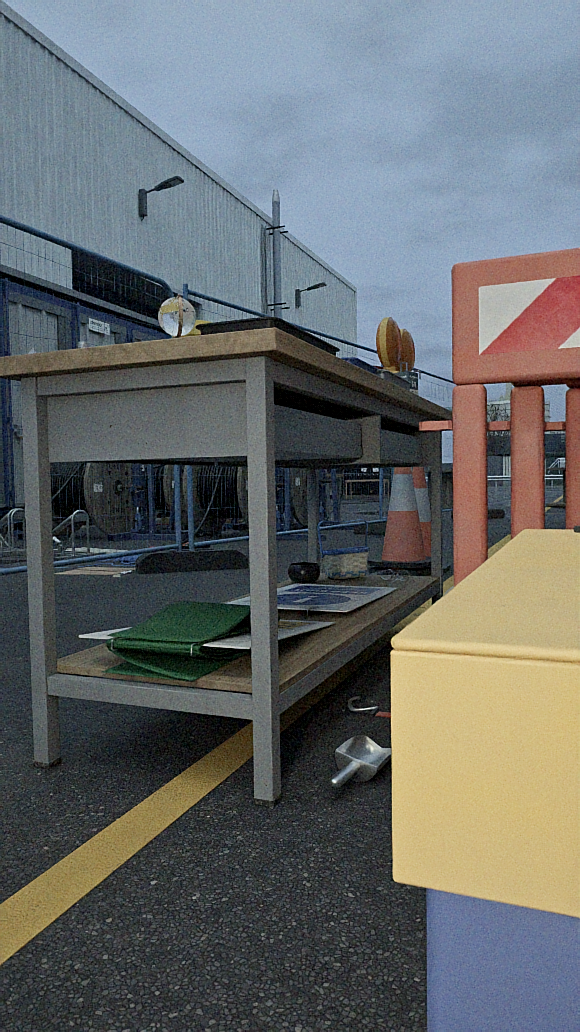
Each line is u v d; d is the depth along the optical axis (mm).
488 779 219
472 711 220
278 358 1349
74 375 1483
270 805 1352
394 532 4345
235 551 5109
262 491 1328
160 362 1370
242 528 9232
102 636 1545
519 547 515
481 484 1296
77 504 8016
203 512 8064
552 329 1239
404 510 4336
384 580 2817
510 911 226
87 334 10712
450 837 224
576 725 208
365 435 2131
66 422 1532
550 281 1236
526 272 1250
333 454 1883
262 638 1343
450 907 233
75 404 1521
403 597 2402
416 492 4771
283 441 1575
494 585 335
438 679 223
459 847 223
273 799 1354
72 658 1635
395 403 2181
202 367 1369
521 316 1257
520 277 1254
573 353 1228
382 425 2960
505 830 218
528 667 213
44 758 1557
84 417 1514
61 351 1437
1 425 9147
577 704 208
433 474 2885
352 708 1910
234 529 9189
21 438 9387
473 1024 232
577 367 1227
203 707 1405
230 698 1381
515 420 1340
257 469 1330
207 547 5405
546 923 222
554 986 222
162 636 1490
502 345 1271
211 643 1461
